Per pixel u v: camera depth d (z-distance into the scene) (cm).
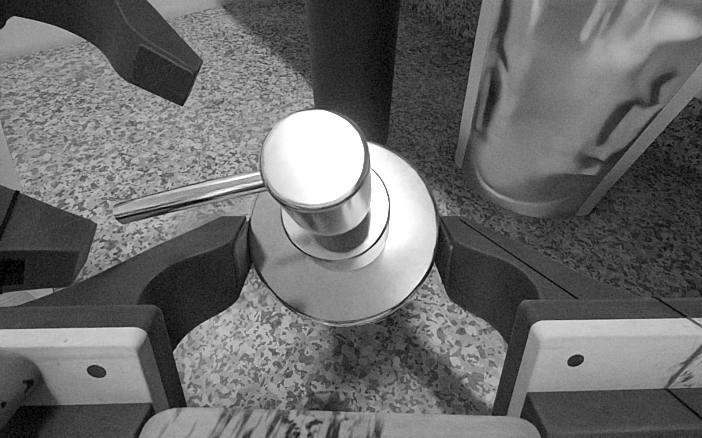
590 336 6.6
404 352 26.8
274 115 42.7
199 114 42.3
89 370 6.3
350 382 25.5
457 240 11.9
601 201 36.3
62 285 9.6
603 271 31.5
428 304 29.2
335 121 7.9
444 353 26.9
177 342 10.8
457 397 25.1
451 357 26.7
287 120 7.9
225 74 47.3
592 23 23.9
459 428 5.2
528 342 7.0
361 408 24.5
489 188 35.1
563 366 6.8
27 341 6.1
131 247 31.4
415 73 48.8
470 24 51.2
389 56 31.6
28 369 6.1
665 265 32.1
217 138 40.0
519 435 5.2
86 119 41.2
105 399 6.6
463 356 26.8
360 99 33.0
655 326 6.8
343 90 32.3
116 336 6.3
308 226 8.8
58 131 39.8
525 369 7.1
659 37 22.9
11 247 7.9
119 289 9.1
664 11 22.3
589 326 6.8
